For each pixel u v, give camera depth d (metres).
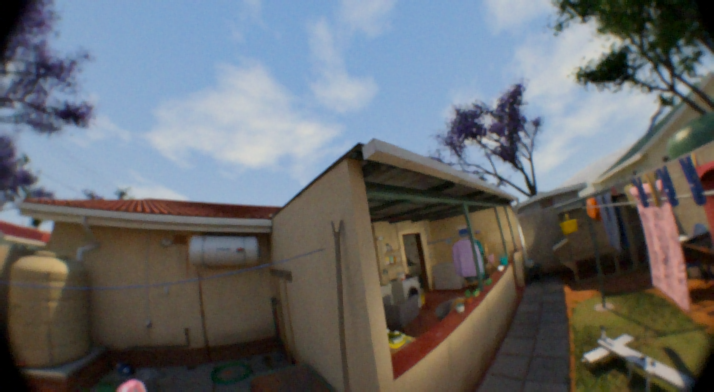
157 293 1.850
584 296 1.796
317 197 1.504
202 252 2.200
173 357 1.602
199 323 2.090
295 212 1.964
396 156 1.058
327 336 1.244
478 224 5.201
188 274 2.274
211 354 1.985
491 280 2.202
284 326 2.094
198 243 2.217
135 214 1.674
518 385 1.002
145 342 1.431
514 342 1.694
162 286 1.940
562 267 3.095
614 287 1.471
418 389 0.901
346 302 1.065
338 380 1.080
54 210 0.813
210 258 2.271
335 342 1.143
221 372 1.736
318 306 1.388
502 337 1.916
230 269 2.737
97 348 0.820
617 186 2.191
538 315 2.034
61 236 0.981
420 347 1.101
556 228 3.367
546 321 1.781
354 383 0.923
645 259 1.312
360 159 1.142
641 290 0.981
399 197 1.501
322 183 1.446
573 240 2.518
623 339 0.612
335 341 1.144
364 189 1.181
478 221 5.211
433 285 5.730
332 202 1.289
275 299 2.705
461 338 1.338
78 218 1.102
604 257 2.296
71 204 1.050
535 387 0.876
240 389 1.461
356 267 1.011
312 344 1.481
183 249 2.350
